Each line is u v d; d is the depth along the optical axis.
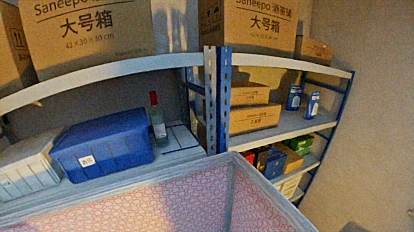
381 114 0.768
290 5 0.497
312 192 1.588
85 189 0.523
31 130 0.632
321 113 1.254
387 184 0.819
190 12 0.689
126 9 0.330
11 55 0.232
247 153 0.904
